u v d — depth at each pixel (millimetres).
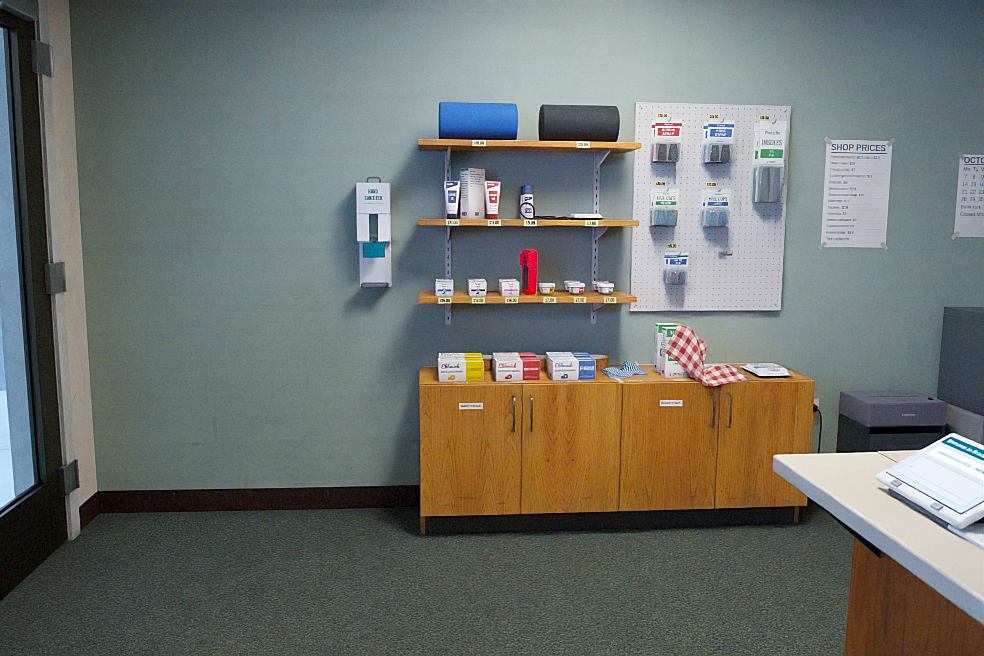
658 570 2893
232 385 3372
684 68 3354
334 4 3201
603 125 3129
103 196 3225
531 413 3065
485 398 3082
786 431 3206
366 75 3249
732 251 3462
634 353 3502
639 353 3504
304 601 2642
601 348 3486
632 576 2844
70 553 2988
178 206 3255
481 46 3272
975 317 3355
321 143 3270
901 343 3602
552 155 3356
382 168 3304
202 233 3278
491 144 3073
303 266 3331
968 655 1403
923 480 1433
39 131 2878
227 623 2493
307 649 2349
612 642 2400
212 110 3216
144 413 3356
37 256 2864
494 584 2777
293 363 3381
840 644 2387
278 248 3312
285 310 3349
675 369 3214
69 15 3121
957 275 3582
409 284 3378
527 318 3440
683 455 3182
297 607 2601
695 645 2384
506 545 3107
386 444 3462
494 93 3302
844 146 3455
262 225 3294
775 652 2344
